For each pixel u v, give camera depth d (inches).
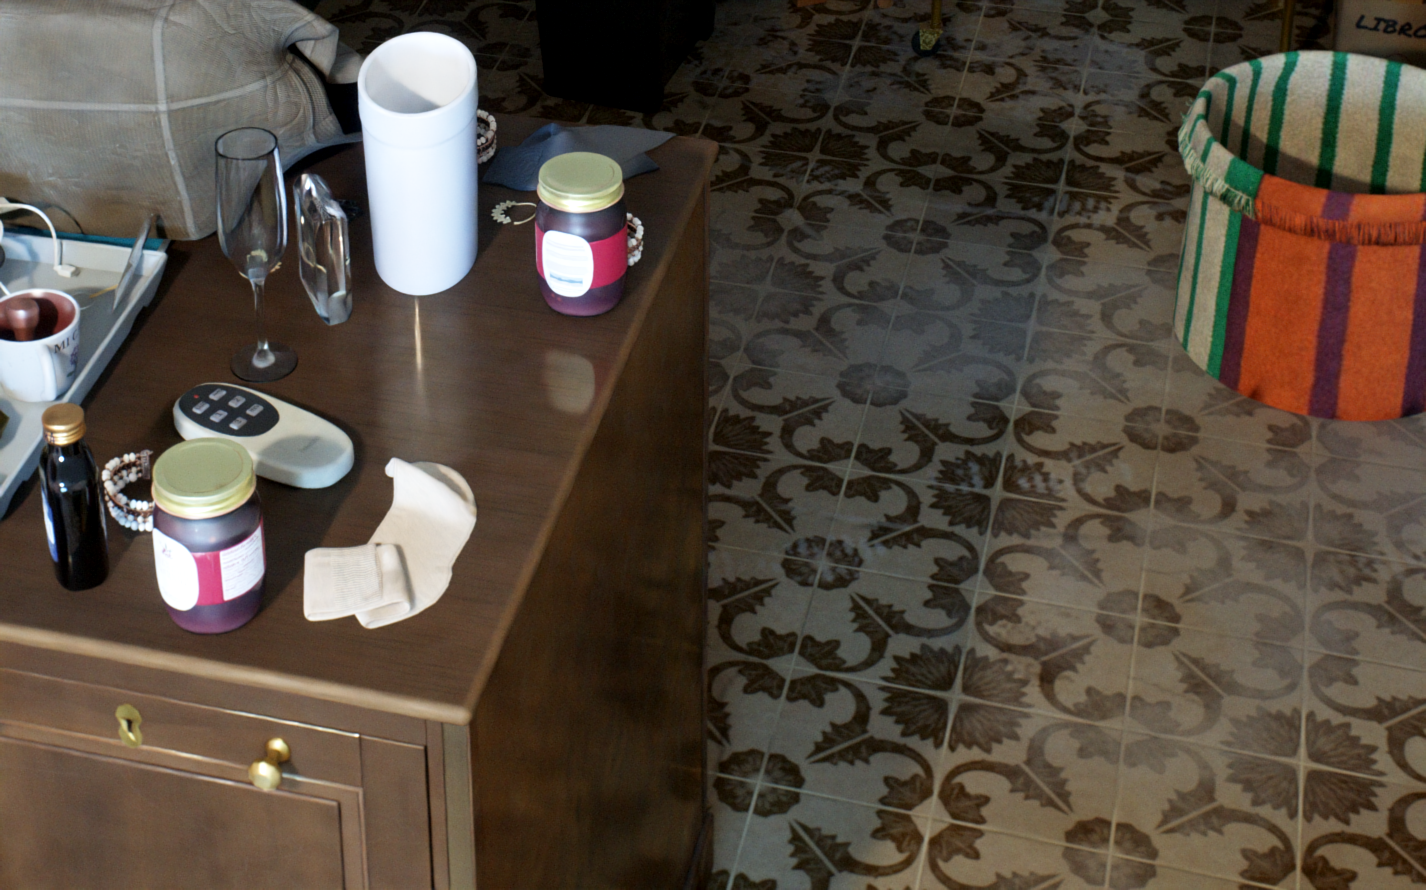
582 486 86.01
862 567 134.85
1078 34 184.51
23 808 81.89
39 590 79.00
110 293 91.92
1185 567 134.49
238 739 77.87
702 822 115.39
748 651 129.51
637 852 101.72
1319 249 141.22
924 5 188.84
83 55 90.94
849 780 121.84
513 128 102.38
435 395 87.08
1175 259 159.26
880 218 163.91
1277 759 122.70
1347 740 123.74
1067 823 119.36
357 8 190.39
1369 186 155.94
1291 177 156.88
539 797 84.73
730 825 119.54
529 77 180.76
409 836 77.64
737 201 166.01
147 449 84.90
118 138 92.07
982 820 119.58
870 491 140.23
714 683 127.59
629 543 94.25
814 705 126.15
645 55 173.45
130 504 80.82
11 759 81.07
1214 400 146.79
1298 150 155.93
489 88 179.52
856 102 176.74
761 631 130.76
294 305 91.93
